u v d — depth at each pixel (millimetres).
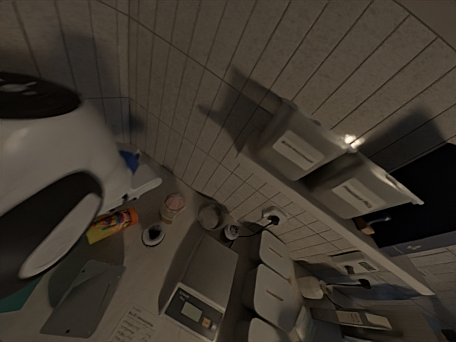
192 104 421
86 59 333
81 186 102
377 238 244
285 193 231
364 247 227
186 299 345
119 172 172
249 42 286
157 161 666
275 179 224
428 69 208
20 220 69
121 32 361
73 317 228
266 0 242
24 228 70
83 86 364
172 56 365
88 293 260
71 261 309
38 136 74
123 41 379
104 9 301
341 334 504
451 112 221
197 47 329
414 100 234
